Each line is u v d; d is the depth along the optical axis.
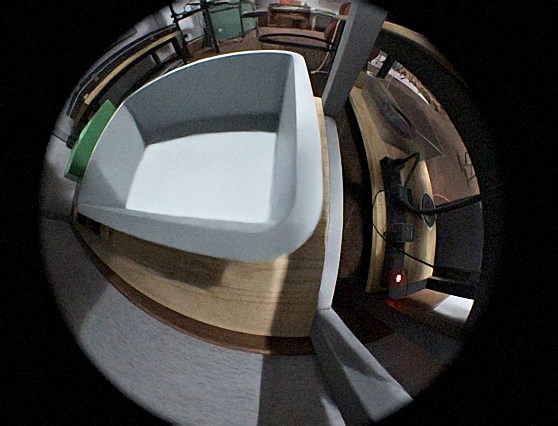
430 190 0.256
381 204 0.247
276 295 0.175
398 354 0.077
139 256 0.180
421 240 0.231
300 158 0.066
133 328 0.094
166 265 0.179
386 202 0.239
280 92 0.170
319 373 0.099
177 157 0.208
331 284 0.197
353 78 0.135
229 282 0.178
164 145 0.215
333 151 0.235
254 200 0.194
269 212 0.190
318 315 0.174
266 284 0.177
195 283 0.176
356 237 0.363
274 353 0.147
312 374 0.099
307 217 0.061
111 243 0.182
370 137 0.277
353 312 0.270
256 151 0.207
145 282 0.172
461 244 0.176
